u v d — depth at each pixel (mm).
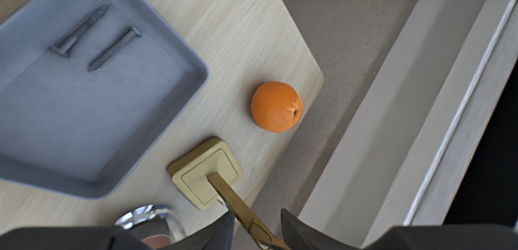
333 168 258
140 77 131
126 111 131
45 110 107
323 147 300
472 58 192
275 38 199
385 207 179
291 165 323
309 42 465
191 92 142
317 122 332
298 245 82
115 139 132
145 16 119
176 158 168
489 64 223
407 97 241
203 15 148
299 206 279
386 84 268
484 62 204
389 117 243
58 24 100
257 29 182
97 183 129
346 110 306
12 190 111
